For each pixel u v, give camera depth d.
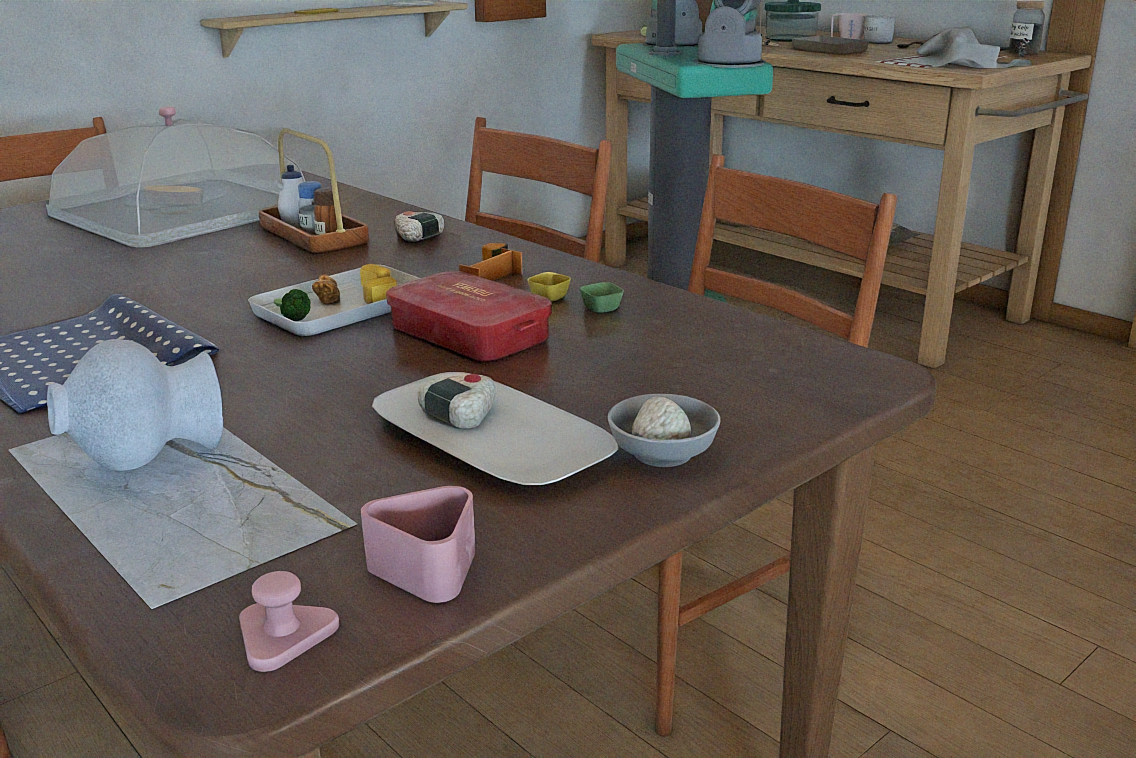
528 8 3.584
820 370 1.184
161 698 0.696
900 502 2.393
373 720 1.763
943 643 1.929
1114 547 2.210
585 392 1.136
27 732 1.739
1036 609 2.018
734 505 0.944
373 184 3.449
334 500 0.932
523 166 2.251
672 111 2.923
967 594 2.067
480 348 1.204
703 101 2.926
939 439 2.675
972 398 2.897
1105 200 3.190
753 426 1.057
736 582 1.731
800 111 3.181
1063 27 3.131
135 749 1.706
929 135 2.891
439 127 3.555
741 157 4.186
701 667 1.878
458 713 1.776
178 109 2.955
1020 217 3.392
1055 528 2.282
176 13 2.874
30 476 0.978
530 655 1.914
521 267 1.503
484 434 1.028
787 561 1.786
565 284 1.397
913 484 2.467
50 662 1.905
